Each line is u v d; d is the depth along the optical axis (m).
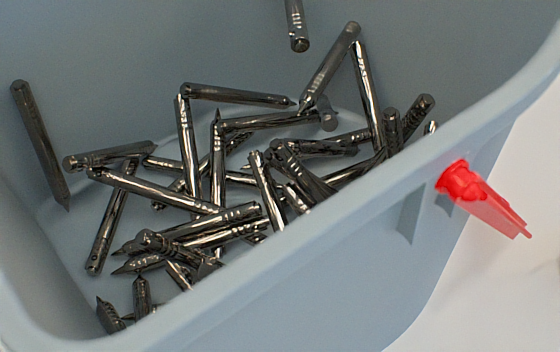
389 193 0.240
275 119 0.549
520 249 0.522
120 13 0.477
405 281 0.377
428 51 0.492
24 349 0.203
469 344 0.477
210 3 0.517
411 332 0.483
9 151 0.492
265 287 0.227
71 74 0.484
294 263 0.229
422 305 0.468
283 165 0.448
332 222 0.228
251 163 0.491
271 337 0.295
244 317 0.258
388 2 0.496
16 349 0.203
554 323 0.485
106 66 0.499
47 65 0.467
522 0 0.374
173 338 0.209
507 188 0.557
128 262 0.494
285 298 0.272
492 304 0.495
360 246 0.286
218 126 0.524
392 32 0.511
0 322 0.208
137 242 0.396
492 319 0.488
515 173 0.566
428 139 0.249
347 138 0.561
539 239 0.527
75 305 0.387
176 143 0.586
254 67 0.579
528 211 0.543
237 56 0.565
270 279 0.225
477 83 0.444
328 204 0.233
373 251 0.302
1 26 0.427
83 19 0.461
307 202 0.473
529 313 0.490
